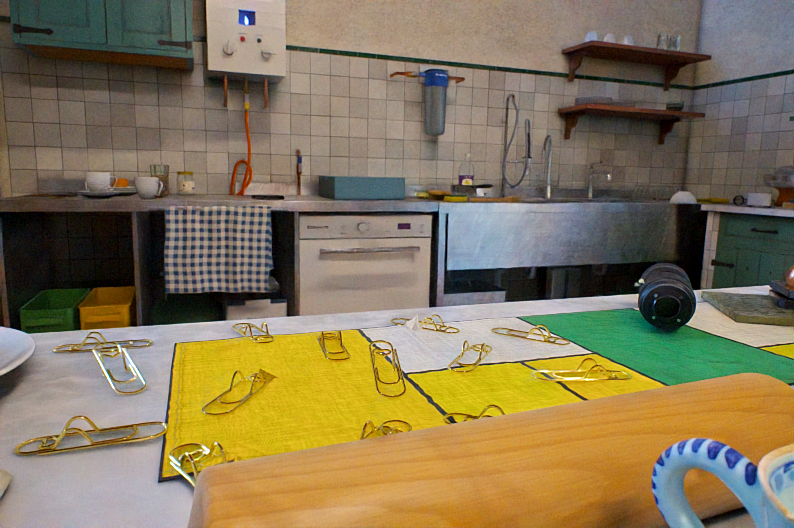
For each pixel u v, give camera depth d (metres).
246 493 0.161
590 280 3.525
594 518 0.193
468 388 0.384
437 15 2.914
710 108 3.460
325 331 0.516
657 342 0.506
